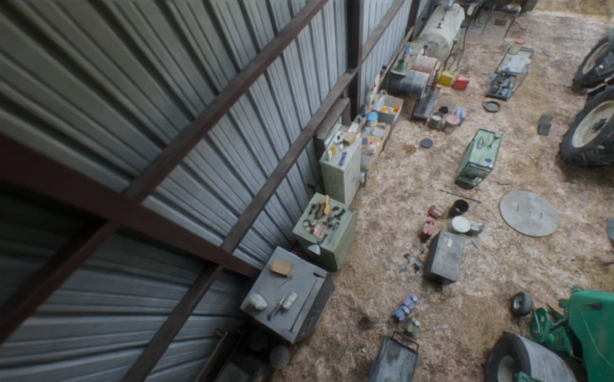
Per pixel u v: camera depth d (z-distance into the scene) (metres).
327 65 3.579
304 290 3.164
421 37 6.681
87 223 1.558
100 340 1.968
